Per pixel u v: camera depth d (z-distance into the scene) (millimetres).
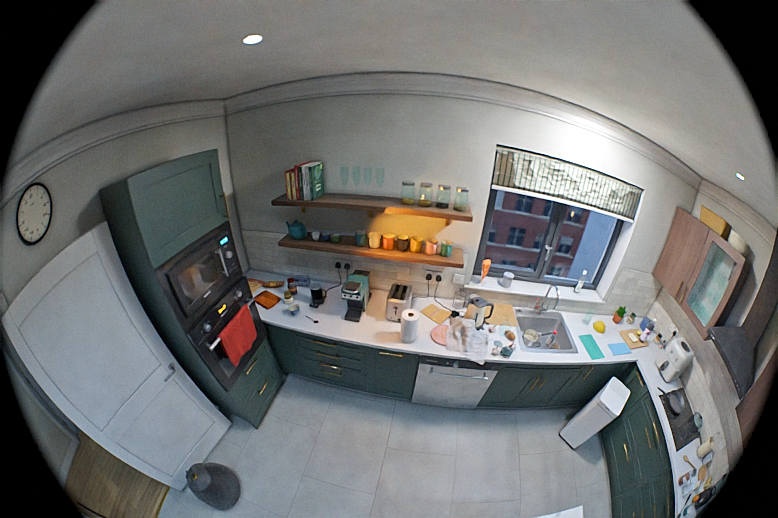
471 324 1677
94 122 407
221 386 1292
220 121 1512
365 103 1410
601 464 1238
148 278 846
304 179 1557
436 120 1400
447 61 887
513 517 1071
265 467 1425
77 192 476
